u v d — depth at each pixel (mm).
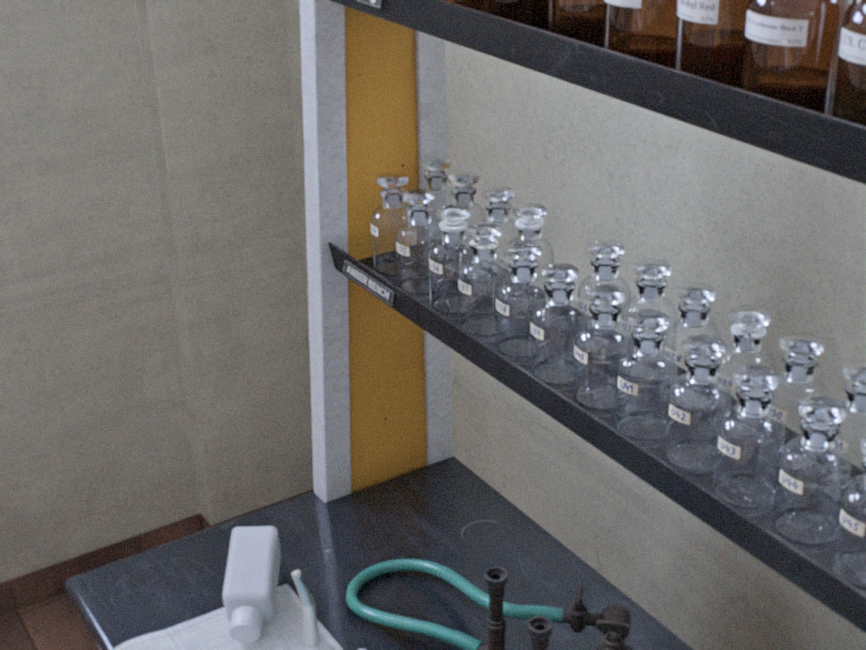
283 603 1497
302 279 2783
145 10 2377
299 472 2979
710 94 929
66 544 2774
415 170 1579
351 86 1484
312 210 1531
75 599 1522
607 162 1760
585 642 1424
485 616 1469
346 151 1514
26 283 2502
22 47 2329
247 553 1475
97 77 2427
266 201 2661
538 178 1914
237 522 1652
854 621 929
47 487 2696
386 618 1425
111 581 1545
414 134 1558
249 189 2628
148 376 2731
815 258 1473
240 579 1446
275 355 2818
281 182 2663
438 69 1533
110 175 2515
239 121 2558
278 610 1485
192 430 2823
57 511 2731
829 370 1500
